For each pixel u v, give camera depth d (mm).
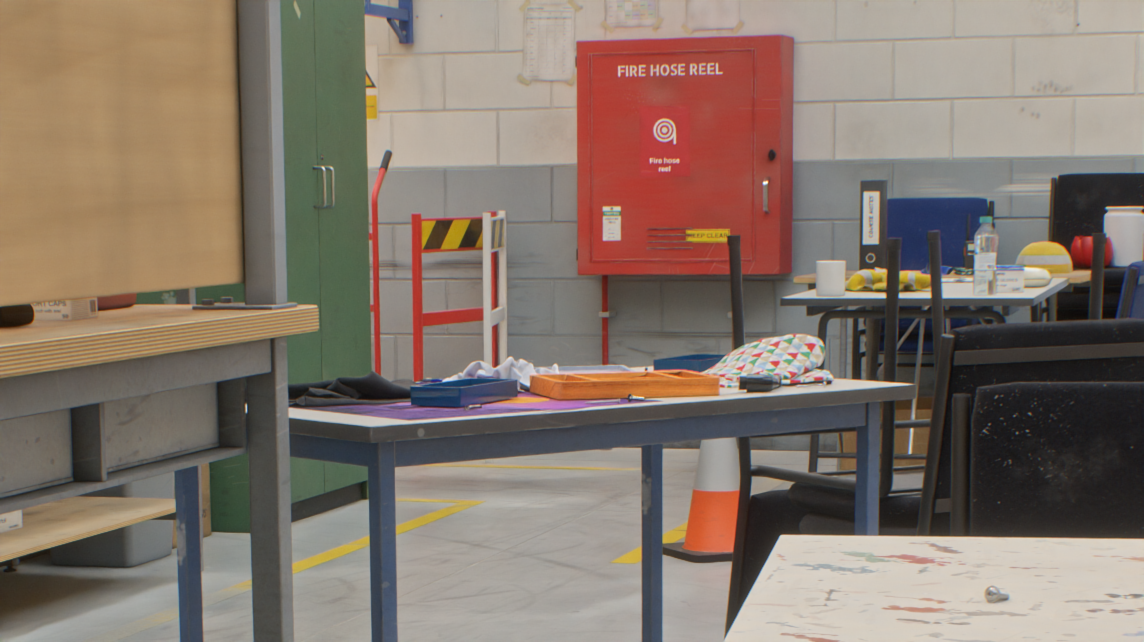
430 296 10675
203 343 2845
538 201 10466
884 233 9028
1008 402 2894
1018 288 7306
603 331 10366
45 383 2575
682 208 10045
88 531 6450
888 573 2143
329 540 7847
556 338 10537
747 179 9948
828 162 10083
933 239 4790
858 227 10086
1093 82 9725
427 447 3477
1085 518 2878
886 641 1824
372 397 3768
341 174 8454
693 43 9925
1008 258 9928
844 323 8873
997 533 2895
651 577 4408
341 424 3423
